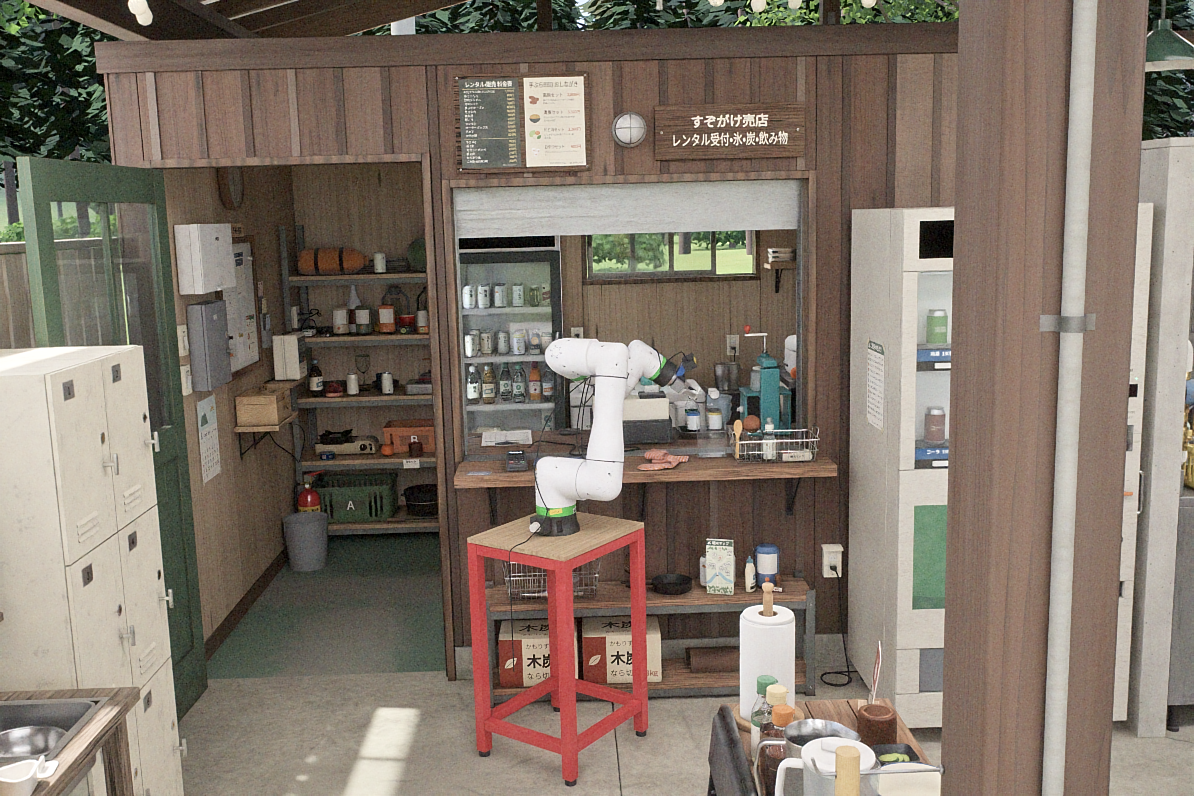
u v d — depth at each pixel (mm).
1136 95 933
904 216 3572
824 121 4229
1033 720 1020
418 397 6318
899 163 4262
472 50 4133
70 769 2326
